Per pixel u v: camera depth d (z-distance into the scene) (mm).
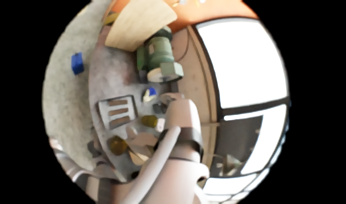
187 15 368
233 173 299
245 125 330
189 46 606
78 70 433
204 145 641
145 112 470
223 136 454
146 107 482
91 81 218
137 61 438
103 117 255
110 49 283
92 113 216
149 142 74
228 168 168
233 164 170
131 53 408
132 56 416
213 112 545
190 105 80
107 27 217
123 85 364
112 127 281
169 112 79
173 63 322
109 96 296
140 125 424
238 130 370
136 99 427
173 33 667
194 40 530
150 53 364
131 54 409
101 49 236
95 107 232
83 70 536
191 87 676
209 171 568
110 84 303
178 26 543
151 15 163
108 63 287
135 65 436
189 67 655
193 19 415
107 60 280
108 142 249
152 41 348
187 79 688
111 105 282
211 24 410
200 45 513
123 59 363
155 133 512
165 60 366
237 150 350
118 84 340
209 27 493
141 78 357
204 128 636
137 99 433
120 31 204
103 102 265
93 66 218
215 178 491
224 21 288
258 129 233
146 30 254
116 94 328
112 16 206
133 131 99
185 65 675
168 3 225
